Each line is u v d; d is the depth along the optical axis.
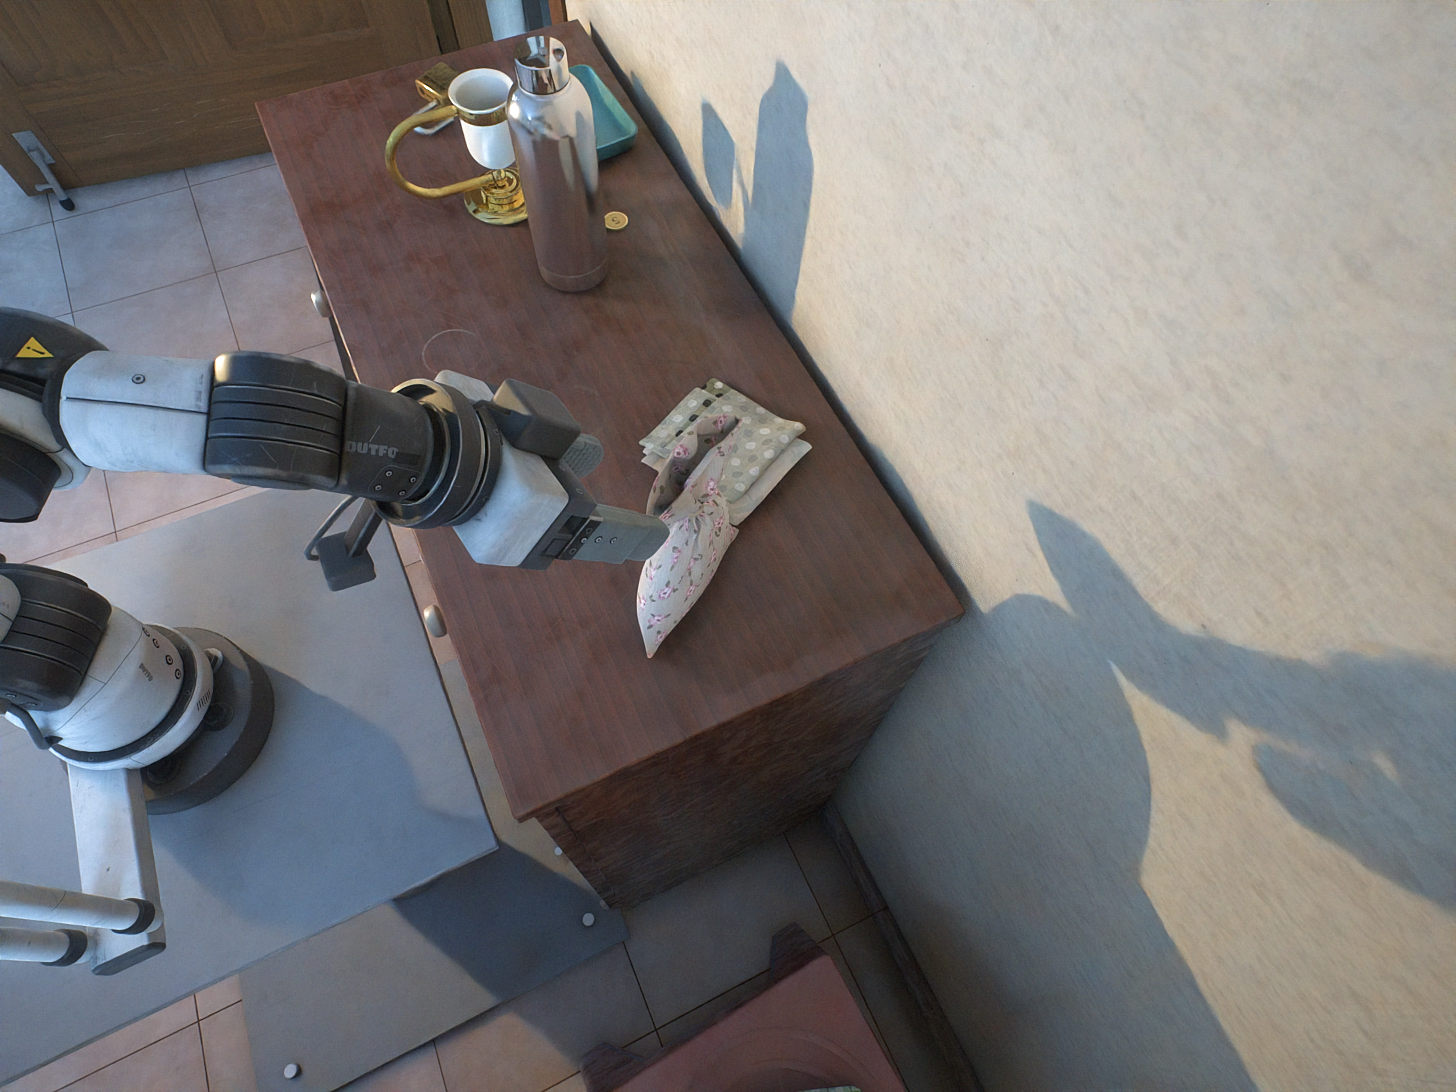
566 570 0.698
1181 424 0.428
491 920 1.378
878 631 0.673
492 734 0.636
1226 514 0.424
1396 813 0.403
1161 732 0.535
